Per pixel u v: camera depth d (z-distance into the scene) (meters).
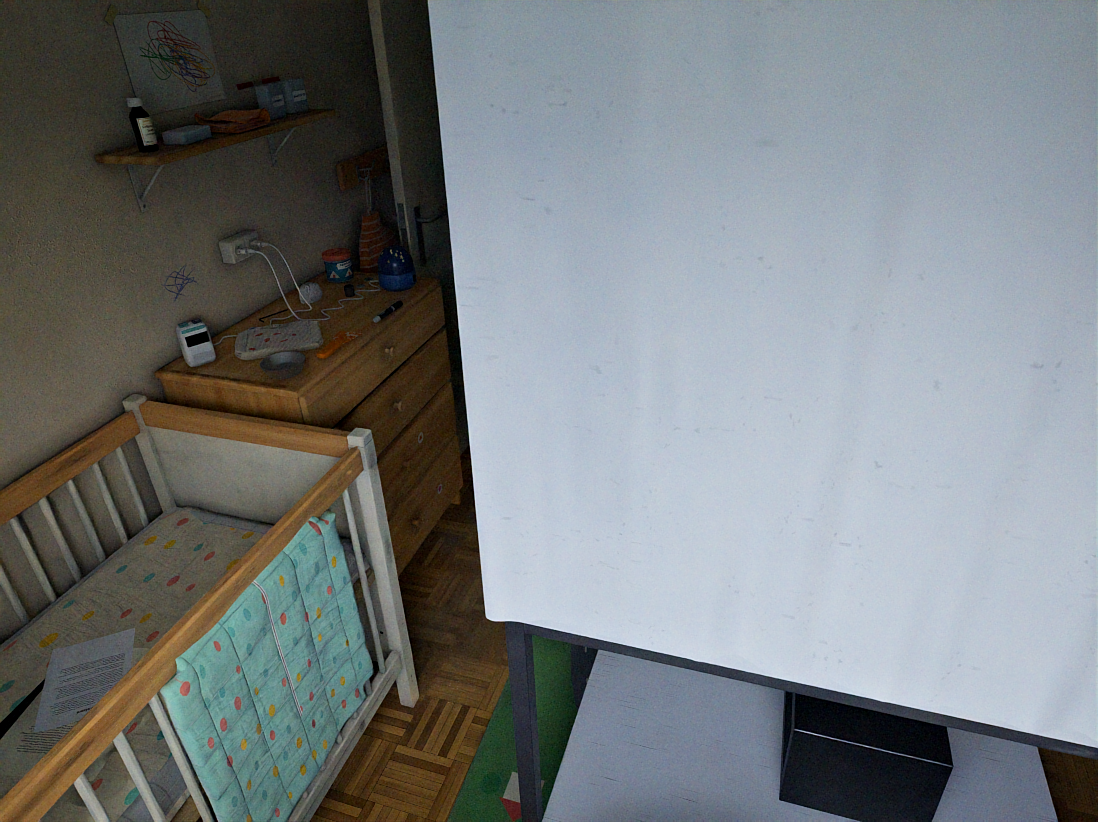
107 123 1.651
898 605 0.901
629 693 1.761
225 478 1.803
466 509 2.781
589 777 1.578
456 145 0.793
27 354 1.541
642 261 0.785
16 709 1.342
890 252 0.715
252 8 2.030
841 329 0.757
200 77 1.883
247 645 1.277
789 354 0.804
